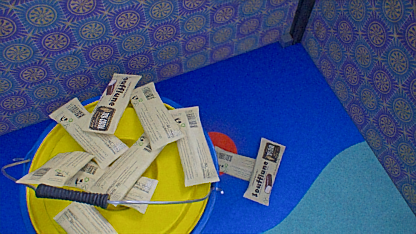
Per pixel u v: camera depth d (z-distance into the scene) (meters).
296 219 0.882
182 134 0.681
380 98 0.858
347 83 0.962
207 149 0.692
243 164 0.921
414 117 0.777
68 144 0.701
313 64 1.082
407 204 0.902
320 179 0.927
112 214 0.644
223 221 0.877
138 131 0.715
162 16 0.835
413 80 0.743
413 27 0.696
